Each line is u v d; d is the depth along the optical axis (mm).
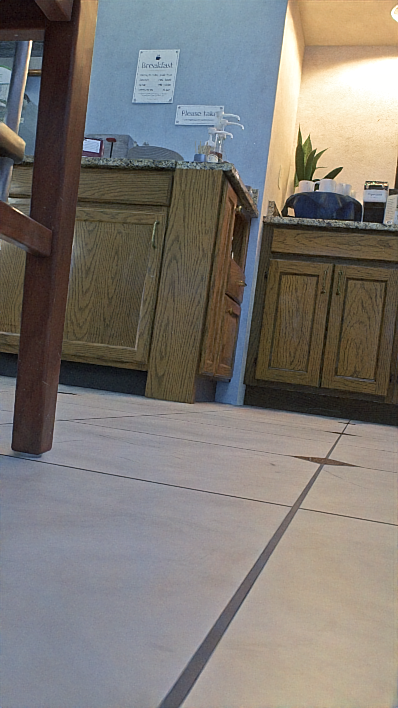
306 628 241
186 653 205
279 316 3003
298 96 3688
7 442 647
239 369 2952
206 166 2390
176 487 516
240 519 424
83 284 2497
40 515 362
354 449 1173
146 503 436
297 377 2954
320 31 3544
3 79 3195
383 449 1273
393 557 372
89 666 187
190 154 3095
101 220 2499
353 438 1516
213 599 260
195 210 2388
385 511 531
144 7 3221
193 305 2361
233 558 326
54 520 355
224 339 2670
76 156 565
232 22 3093
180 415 1524
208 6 3132
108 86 3237
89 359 2486
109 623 221
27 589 243
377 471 841
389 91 3570
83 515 376
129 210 2479
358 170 3580
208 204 2377
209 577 289
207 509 443
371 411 2949
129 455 674
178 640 214
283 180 3508
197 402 2586
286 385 2983
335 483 667
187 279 2375
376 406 2945
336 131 3629
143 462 635
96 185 2515
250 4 3077
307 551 361
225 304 2603
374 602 283
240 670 197
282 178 3467
